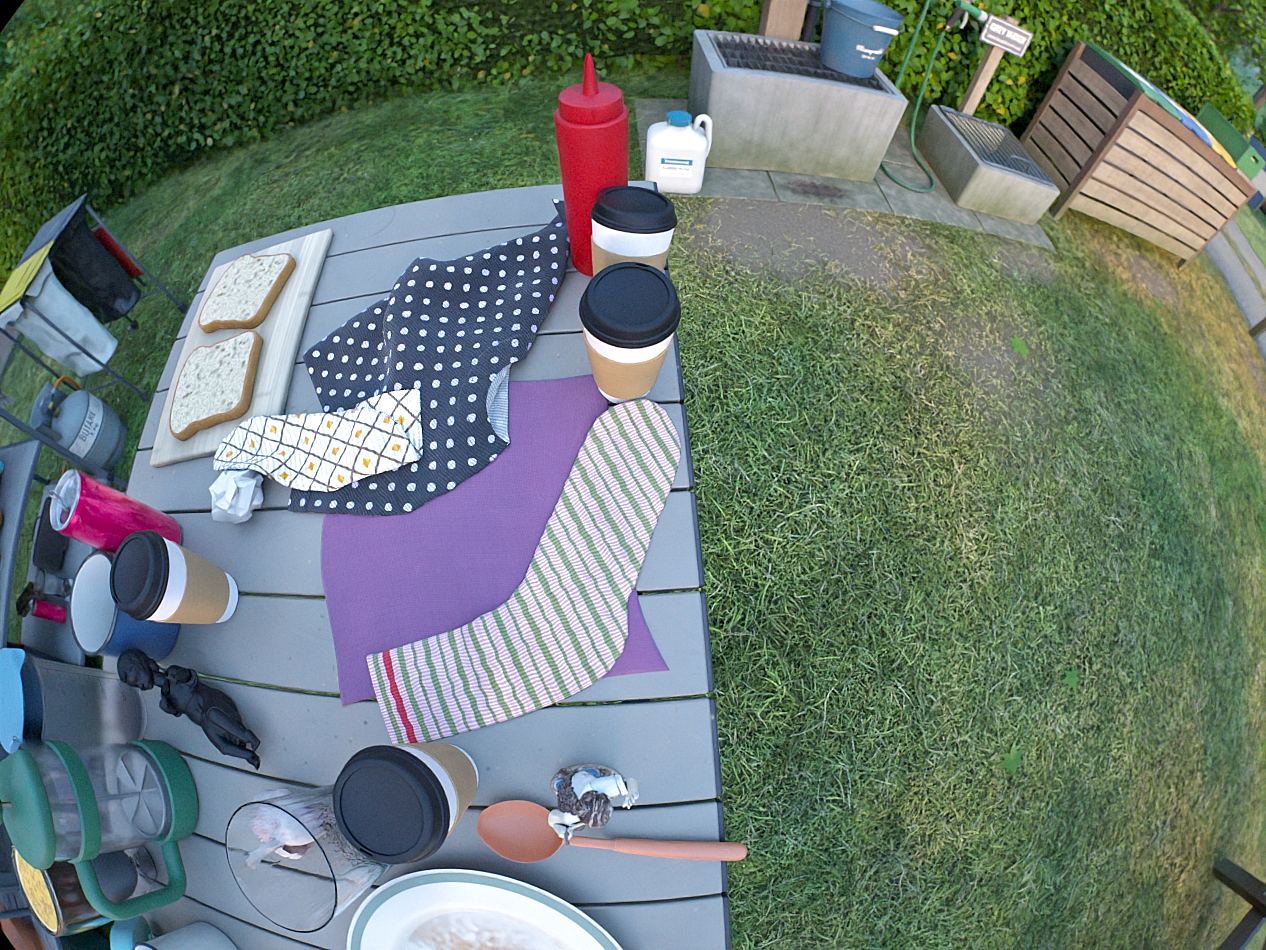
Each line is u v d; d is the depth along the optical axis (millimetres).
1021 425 1220
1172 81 1096
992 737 905
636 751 300
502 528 351
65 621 755
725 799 875
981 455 1175
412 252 452
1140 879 687
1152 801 779
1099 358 1370
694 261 1370
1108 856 748
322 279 439
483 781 286
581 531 349
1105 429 1249
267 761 273
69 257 730
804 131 1390
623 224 321
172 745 263
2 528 553
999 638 991
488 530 350
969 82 1615
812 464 1149
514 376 398
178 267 1394
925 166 1696
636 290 301
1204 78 944
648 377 347
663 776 294
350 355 392
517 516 355
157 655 277
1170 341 1483
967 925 728
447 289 398
